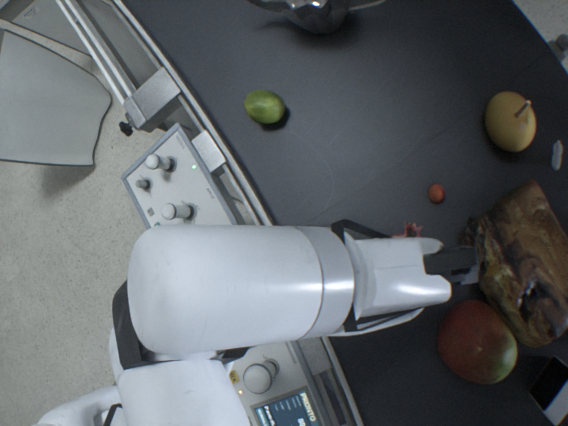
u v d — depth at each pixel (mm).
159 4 726
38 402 2391
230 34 636
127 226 1893
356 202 526
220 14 643
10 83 1494
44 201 2258
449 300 432
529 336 290
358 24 482
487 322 326
